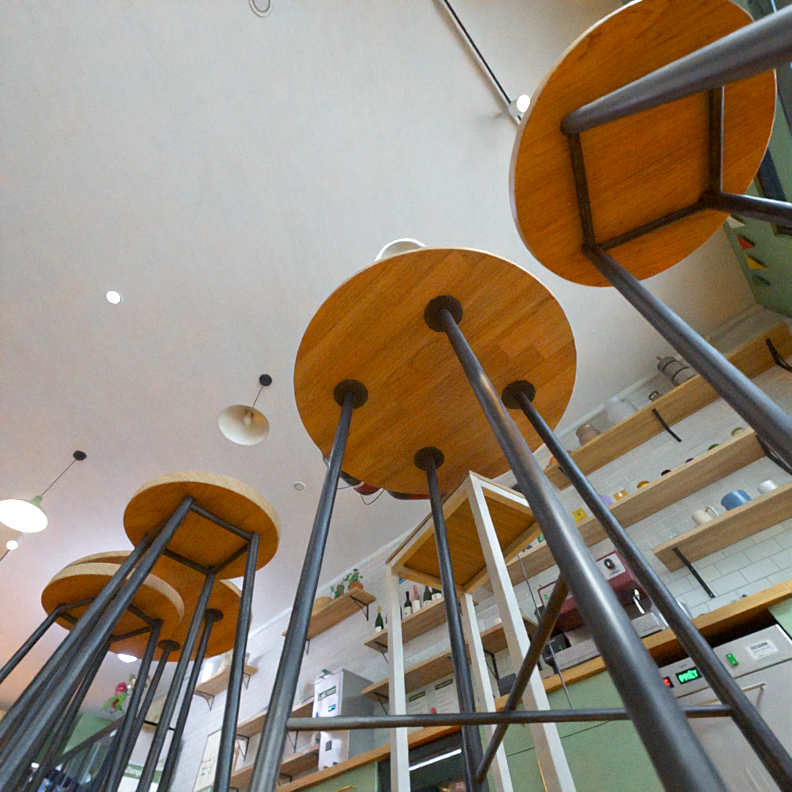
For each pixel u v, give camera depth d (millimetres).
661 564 2287
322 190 2368
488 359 966
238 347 2894
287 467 3527
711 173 495
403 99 2146
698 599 2069
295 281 2652
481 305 892
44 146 2206
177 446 3360
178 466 3478
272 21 1962
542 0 1953
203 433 3297
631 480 2719
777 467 2178
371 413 1040
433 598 3089
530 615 2642
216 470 3518
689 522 2316
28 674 5323
